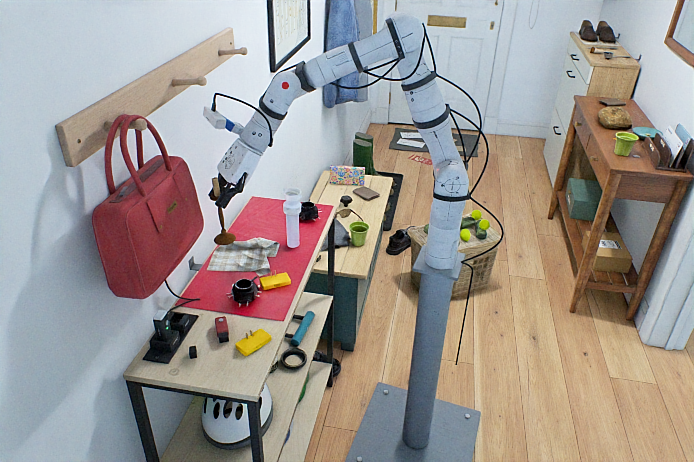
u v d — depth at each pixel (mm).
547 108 4707
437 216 1588
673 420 2282
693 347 2652
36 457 1029
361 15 3129
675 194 2416
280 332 1379
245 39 1807
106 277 1104
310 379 2226
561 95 3918
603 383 2440
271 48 2048
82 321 1116
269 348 1331
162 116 1333
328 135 3324
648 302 2700
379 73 4790
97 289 1153
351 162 4222
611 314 2840
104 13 1068
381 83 4834
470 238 2823
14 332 933
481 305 2871
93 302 1145
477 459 2098
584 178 3564
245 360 1296
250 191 2035
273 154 2263
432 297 1727
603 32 3637
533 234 3479
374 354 2549
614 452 2143
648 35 3158
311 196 2872
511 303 2892
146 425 1349
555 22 4354
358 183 2979
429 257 1674
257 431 1275
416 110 1439
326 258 2399
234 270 1587
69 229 1041
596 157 2690
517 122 4802
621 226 3205
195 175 1554
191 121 1489
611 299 2945
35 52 904
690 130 2477
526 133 4832
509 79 4640
